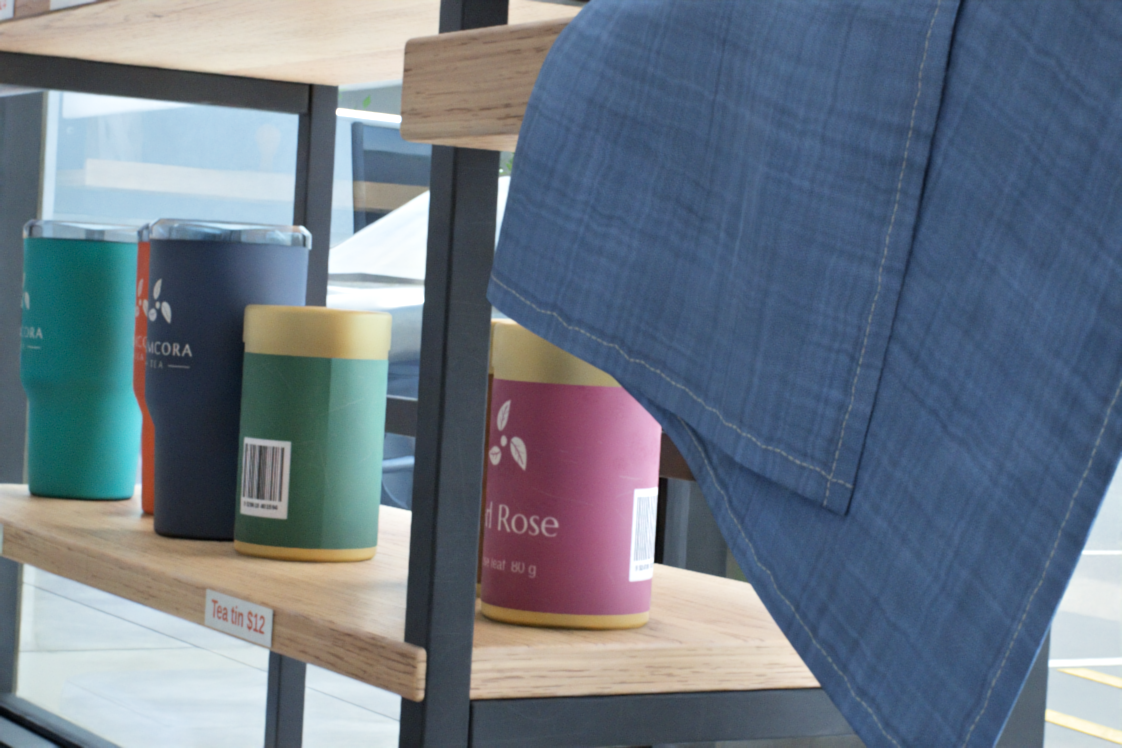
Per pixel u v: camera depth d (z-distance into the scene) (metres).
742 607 1.216
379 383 1.327
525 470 1.096
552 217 0.824
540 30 0.870
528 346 1.095
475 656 1.021
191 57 1.623
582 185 0.817
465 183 1.006
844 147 0.703
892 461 0.683
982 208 0.659
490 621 1.107
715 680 1.084
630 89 0.807
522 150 0.839
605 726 1.054
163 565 1.253
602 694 1.056
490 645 1.029
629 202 0.802
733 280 0.749
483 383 1.015
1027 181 0.645
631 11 0.816
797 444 0.713
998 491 0.646
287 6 1.302
